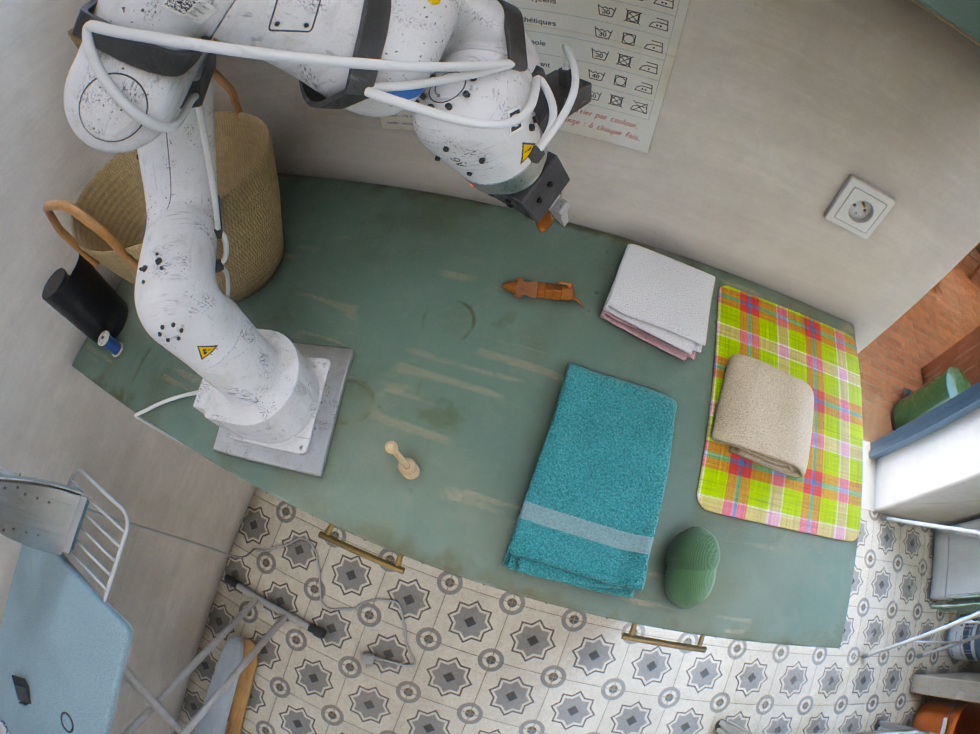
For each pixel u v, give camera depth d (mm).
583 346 572
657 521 446
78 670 359
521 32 246
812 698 952
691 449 506
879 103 287
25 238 419
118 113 143
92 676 360
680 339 538
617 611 426
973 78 189
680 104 424
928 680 800
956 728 640
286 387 459
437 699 1072
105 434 702
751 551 444
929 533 1156
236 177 626
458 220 675
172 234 300
